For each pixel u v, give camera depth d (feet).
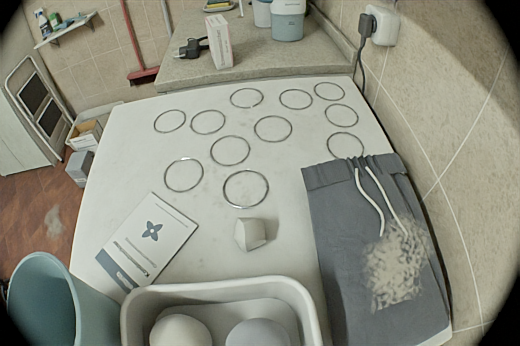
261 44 2.155
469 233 0.842
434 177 1.142
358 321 0.779
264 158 1.425
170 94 1.857
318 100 1.701
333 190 1.146
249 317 0.923
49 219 4.358
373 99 1.760
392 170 1.175
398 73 1.342
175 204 1.282
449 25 0.758
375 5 1.243
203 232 1.183
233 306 0.955
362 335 0.739
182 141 1.544
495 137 0.652
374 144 1.441
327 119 1.579
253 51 2.076
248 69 1.900
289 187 1.304
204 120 1.643
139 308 0.814
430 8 0.842
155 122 1.674
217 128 1.589
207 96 1.797
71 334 0.782
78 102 5.900
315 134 1.511
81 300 0.594
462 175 0.902
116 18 4.361
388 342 0.694
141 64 5.320
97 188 1.370
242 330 0.731
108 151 1.548
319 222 1.098
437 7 0.787
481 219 0.761
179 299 0.888
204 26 2.558
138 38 4.903
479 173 0.777
